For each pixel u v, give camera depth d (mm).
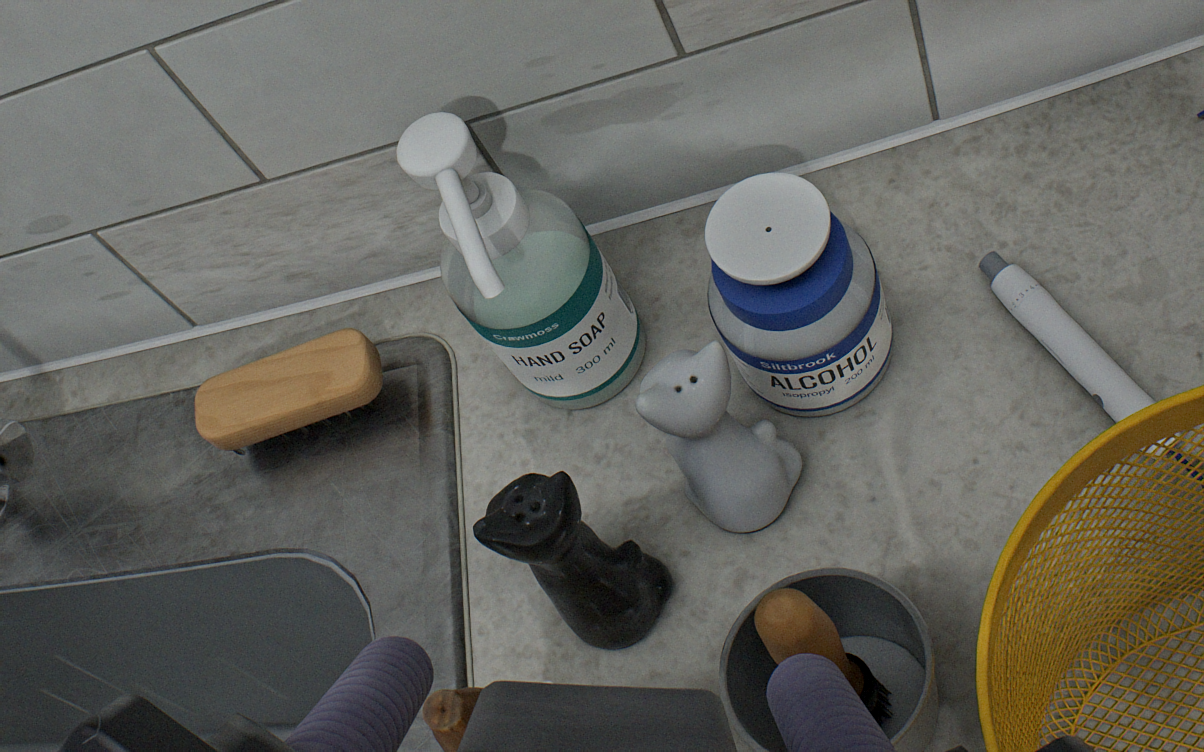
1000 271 509
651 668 460
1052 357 488
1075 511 315
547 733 129
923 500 468
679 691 148
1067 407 471
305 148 561
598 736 128
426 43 520
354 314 636
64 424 646
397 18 508
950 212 553
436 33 516
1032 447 465
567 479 416
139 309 646
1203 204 505
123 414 637
